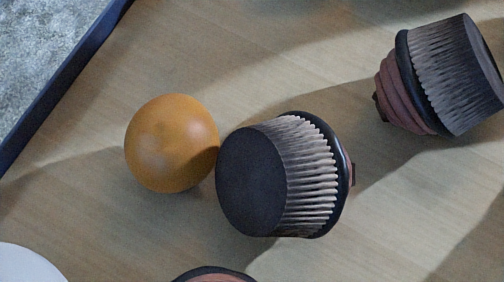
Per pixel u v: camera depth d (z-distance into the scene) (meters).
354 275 0.430
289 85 0.475
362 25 0.492
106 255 0.430
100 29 0.472
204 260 0.431
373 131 0.464
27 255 0.376
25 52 1.302
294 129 0.399
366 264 0.432
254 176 0.398
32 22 1.325
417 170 0.455
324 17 0.494
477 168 0.456
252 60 0.481
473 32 0.431
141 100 0.468
